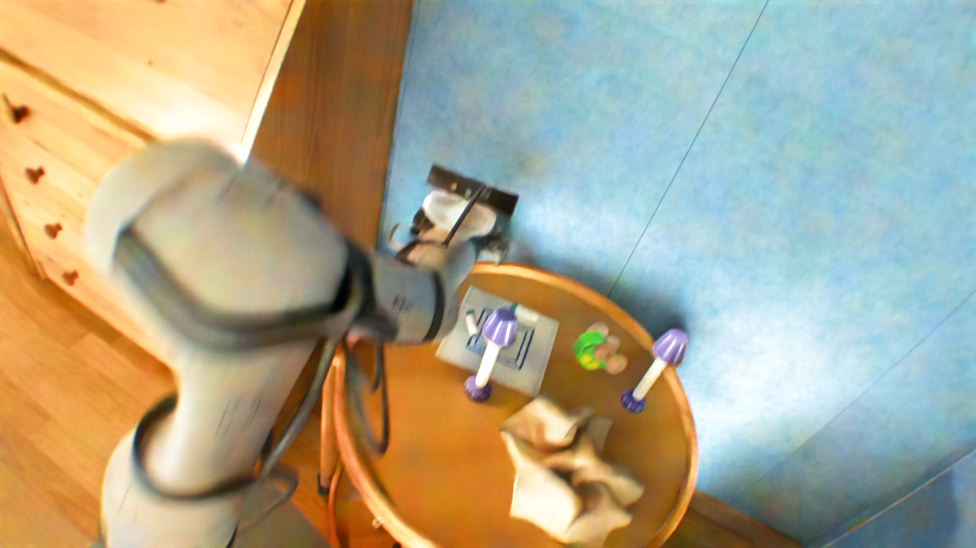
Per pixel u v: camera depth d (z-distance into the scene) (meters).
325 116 0.838
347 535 0.975
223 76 0.708
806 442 1.115
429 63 0.980
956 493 0.910
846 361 0.971
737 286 0.981
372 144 1.025
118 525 0.297
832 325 0.943
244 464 0.297
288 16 0.673
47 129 0.877
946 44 0.642
